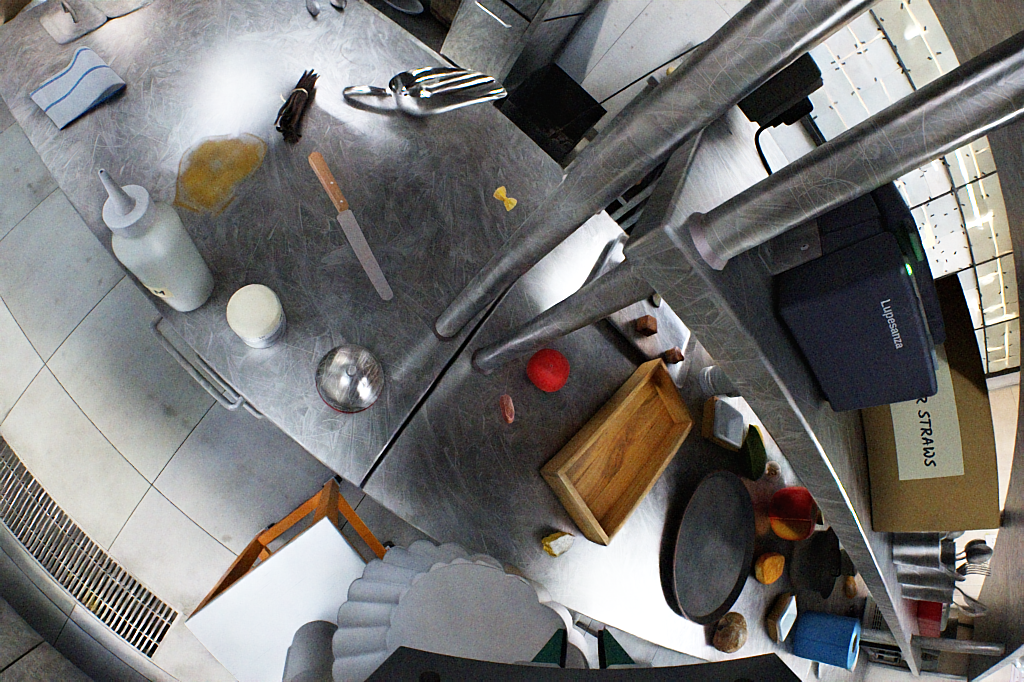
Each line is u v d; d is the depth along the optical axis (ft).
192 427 2.850
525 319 1.825
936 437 0.828
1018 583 1.055
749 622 2.210
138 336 2.704
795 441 0.796
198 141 1.177
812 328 0.694
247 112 1.323
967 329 0.741
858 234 0.612
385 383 1.409
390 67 1.815
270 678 1.172
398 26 4.777
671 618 1.821
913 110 0.266
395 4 4.786
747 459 2.436
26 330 1.930
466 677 0.249
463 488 1.456
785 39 0.302
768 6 0.287
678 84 0.434
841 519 0.931
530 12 3.859
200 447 2.848
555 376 1.577
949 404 0.794
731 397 2.584
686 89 0.428
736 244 0.575
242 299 1.027
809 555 2.528
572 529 1.656
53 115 0.750
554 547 1.509
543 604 0.393
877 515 0.993
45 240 2.145
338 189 1.454
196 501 2.688
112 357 2.503
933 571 1.135
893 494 0.950
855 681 3.643
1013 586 1.158
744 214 0.532
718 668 0.230
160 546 2.355
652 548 1.874
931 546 1.067
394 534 3.629
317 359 1.296
